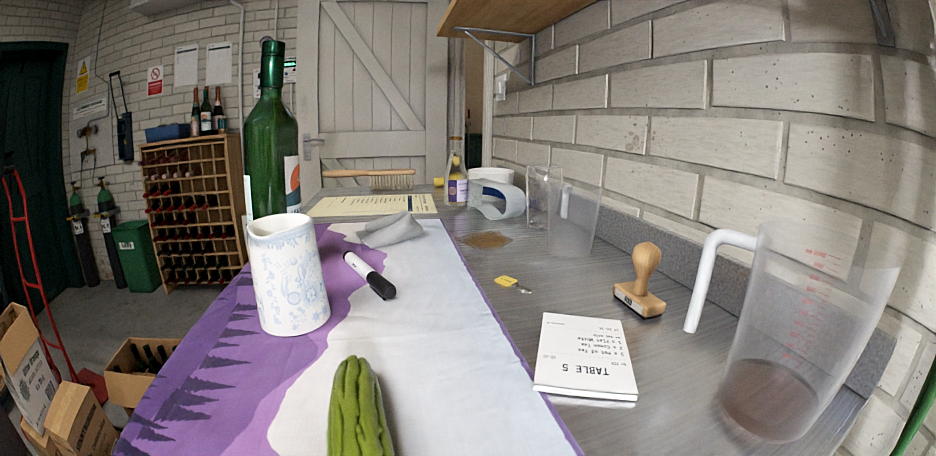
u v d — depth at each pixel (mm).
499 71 1134
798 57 233
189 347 236
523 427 200
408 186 1054
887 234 159
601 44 568
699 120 382
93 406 413
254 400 199
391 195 909
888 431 100
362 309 341
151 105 1732
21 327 245
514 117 1026
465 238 579
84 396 389
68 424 263
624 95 527
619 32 512
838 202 215
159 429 144
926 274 105
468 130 4091
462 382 243
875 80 153
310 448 170
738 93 317
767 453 145
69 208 1538
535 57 854
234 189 1894
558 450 180
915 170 121
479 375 252
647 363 259
